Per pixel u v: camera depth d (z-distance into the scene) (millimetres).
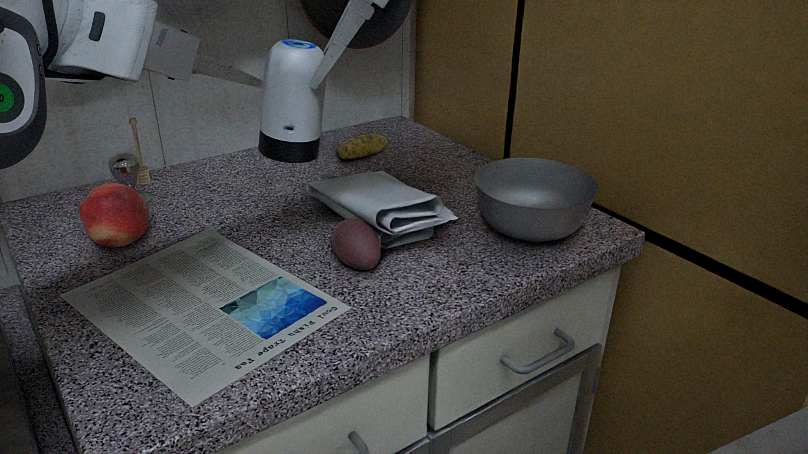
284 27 1149
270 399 637
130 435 590
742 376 915
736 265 877
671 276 968
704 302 933
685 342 980
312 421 697
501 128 1185
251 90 1160
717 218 881
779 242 820
